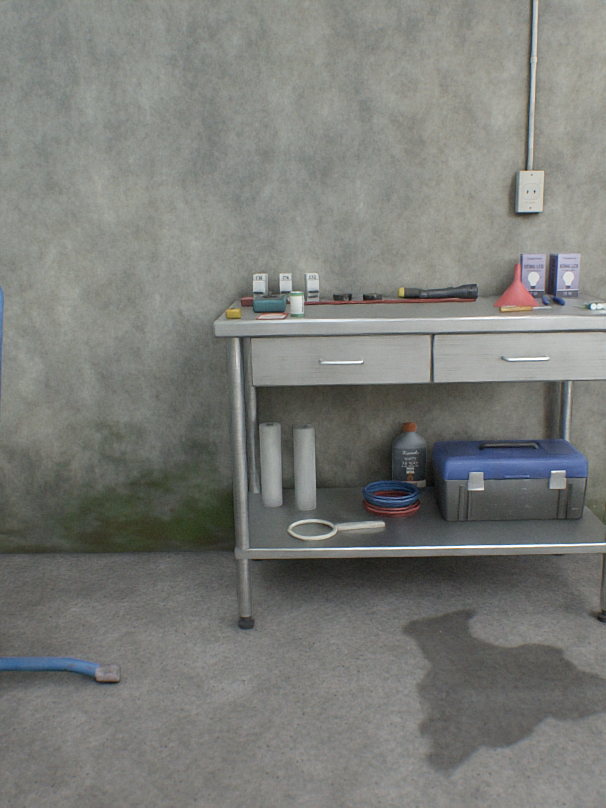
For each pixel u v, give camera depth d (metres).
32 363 2.394
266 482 2.268
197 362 2.387
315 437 2.440
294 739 1.596
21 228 2.297
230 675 1.832
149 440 2.448
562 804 1.394
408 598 2.191
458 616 2.083
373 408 2.415
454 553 1.983
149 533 2.523
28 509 2.508
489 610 2.111
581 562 2.392
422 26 2.153
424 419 2.422
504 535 2.040
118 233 2.298
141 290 2.337
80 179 2.262
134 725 1.651
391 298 2.287
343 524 2.109
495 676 1.802
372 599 2.190
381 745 1.571
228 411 2.423
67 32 2.167
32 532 2.527
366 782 1.466
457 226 2.282
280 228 2.289
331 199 2.268
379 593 2.225
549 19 2.144
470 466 2.099
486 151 2.231
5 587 2.306
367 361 1.874
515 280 2.015
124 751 1.567
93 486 2.487
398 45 2.166
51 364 2.394
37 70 2.192
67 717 1.681
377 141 2.228
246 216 2.282
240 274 2.322
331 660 1.886
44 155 2.247
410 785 1.455
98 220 2.290
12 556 2.526
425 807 1.398
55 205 2.281
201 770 1.508
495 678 1.794
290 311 2.000
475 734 1.597
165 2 2.146
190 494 2.489
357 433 2.435
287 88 2.197
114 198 2.274
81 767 1.521
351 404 2.413
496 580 2.287
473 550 1.981
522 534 2.043
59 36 2.169
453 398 2.405
